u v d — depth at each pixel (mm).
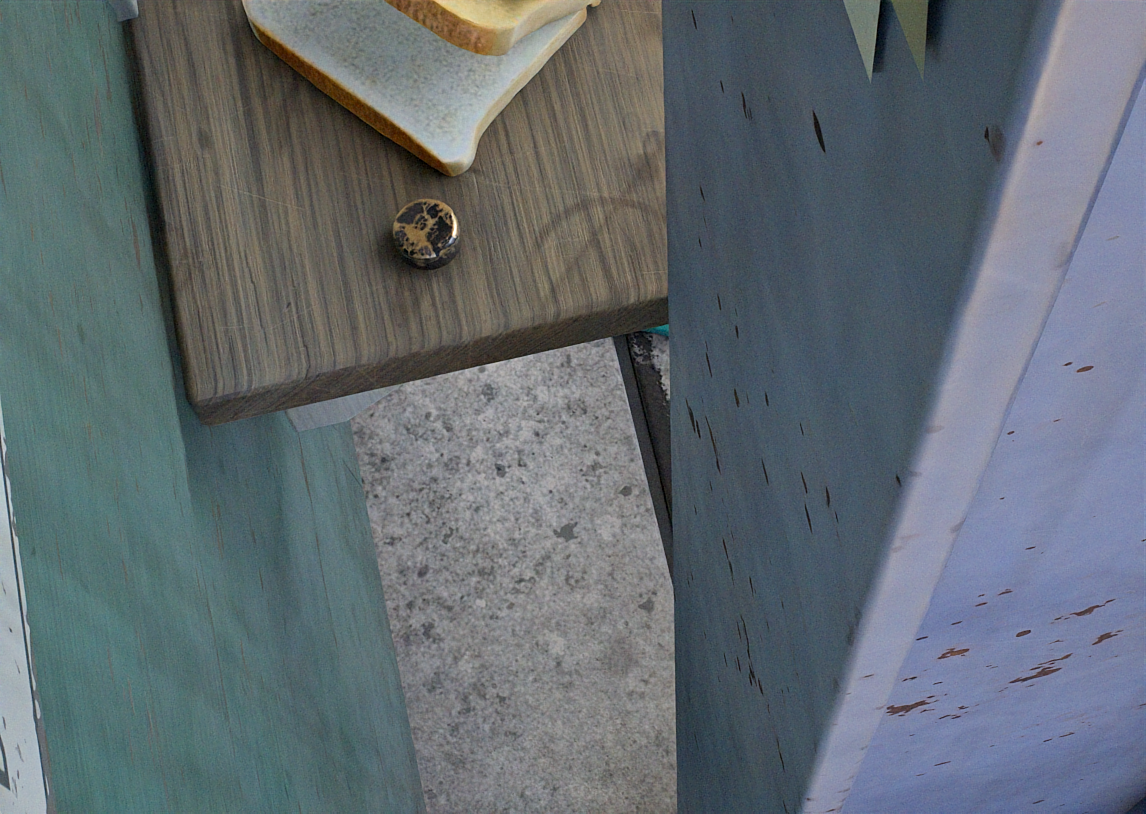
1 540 518
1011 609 664
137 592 762
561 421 1875
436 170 940
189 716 791
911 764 902
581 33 959
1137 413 498
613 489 1851
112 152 893
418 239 915
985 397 245
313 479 1453
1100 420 497
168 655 783
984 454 266
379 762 1433
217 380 912
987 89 184
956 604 640
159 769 693
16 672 504
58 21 850
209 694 831
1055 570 628
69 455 680
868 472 296
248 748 920
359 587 1602
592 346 1897
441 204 920
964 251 208
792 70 285
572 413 1877
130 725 672
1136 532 607
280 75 960
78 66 867
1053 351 443
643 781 1764
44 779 506
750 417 430
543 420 1876
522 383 1889
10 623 509
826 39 255
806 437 353
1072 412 486
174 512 849
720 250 418
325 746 1204
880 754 860
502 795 1767
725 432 489
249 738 927
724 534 551
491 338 915
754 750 607
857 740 434
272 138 950
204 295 926
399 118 933
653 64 952
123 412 806
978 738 879
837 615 362
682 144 444
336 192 939
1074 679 803
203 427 993
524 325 914
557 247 924
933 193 216
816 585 382
